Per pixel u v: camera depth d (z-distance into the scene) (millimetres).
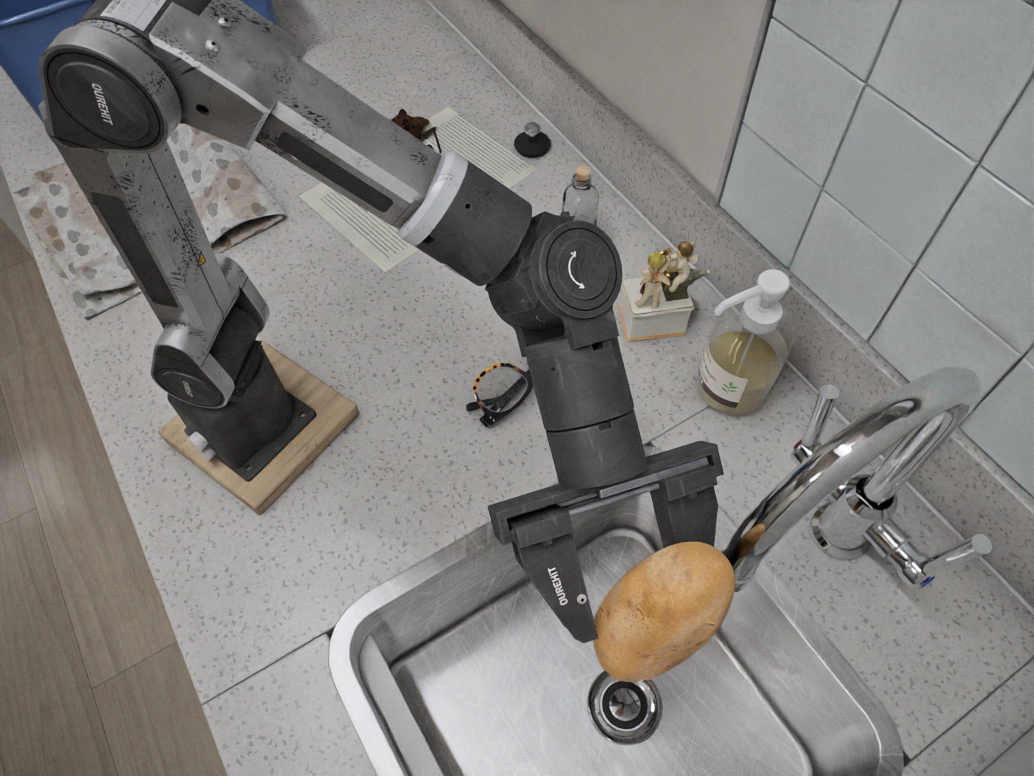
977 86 487
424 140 976
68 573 1617
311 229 895
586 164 948
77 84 361
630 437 464
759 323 655
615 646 465
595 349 494
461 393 771
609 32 816
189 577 672
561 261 440
